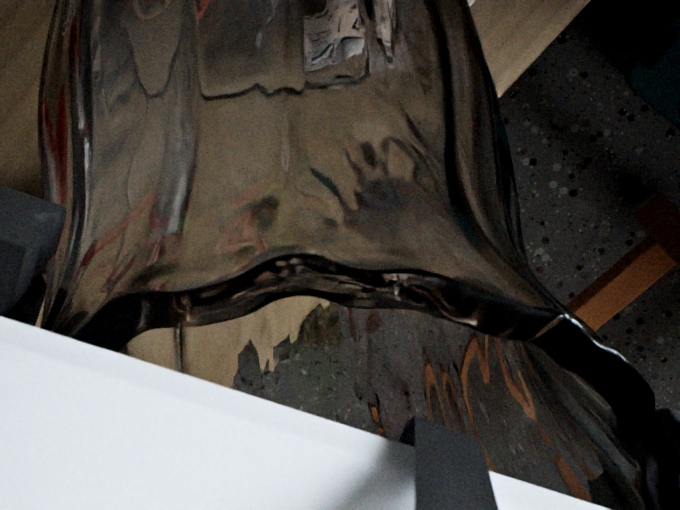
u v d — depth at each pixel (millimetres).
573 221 1353
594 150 1310
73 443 52
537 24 510
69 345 62
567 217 1351
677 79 1199
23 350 58
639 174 1321
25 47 525
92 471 51
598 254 1372
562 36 1250
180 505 51
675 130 1294
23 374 56
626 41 1166
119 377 60
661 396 1462
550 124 1298
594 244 1366
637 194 1274
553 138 1306
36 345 60
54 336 63
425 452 60
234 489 54
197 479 53
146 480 52
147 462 53
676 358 1434
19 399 54
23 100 538
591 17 1164
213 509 52
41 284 113
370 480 59
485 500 55
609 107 1285
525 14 508
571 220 1352
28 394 55
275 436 60
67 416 54
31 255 98
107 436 54
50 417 54
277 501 54
